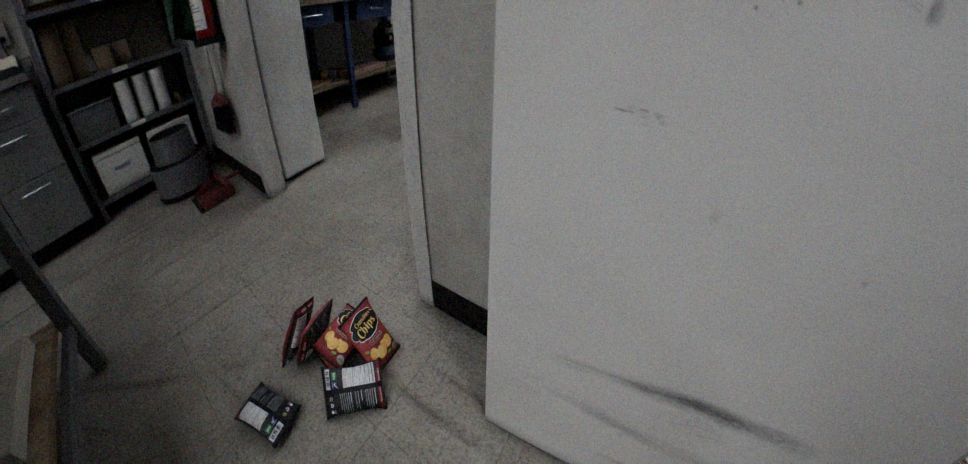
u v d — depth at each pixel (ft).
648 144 0.944
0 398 0.899
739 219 0.875
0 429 0.780
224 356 2.548
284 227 4.277
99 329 2.420
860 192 0.619
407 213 4.648
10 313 2.156
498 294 1.621
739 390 1.128
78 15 3.304
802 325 0.871
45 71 3.025
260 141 4.471
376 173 5.637
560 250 1.308
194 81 5.463
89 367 2.041
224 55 3.893
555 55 0.969
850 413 0.856
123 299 2.839
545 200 1.238
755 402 1.105
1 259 2.270
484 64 1.842
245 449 1.945
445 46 1.921
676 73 0.807
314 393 2.431
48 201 2.922
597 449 1.843
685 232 0.998
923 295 0.568
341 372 2.351
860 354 0.765
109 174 4.097
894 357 0.683
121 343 2.367
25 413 0.994
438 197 2.567
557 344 1.571
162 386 2.149
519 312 1.604
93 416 1.710
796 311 0.868
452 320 3.181
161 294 3.017
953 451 0.586
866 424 0.824
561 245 1.294
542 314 1.528
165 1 3.599
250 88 4.057
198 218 4.385
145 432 1.791
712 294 1.032
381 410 2.396
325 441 2.131
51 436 1.017
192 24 4.158
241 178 5.525
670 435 1.462
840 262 0.721
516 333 1.692
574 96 1.001
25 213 2.583
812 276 0.793
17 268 1.275
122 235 3.878
